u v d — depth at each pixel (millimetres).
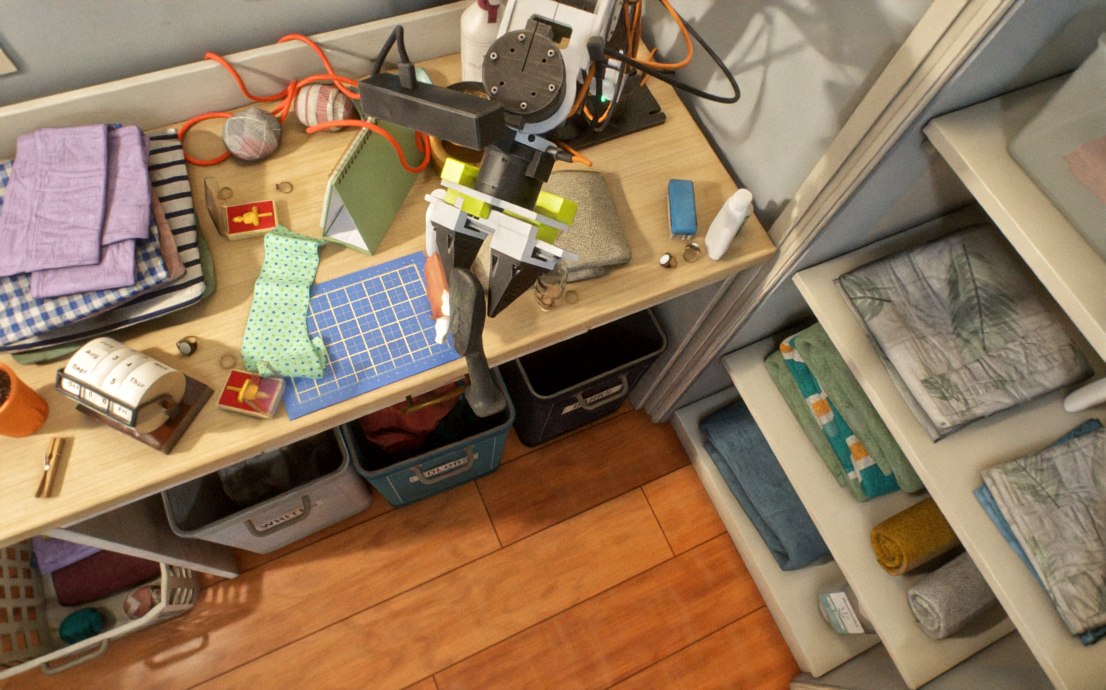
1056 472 983
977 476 987
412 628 1610
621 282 1013
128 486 830
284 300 943
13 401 774
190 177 1014
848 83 849
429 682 1568
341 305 951
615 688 1601
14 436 831
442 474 1382
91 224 845
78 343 879
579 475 1797
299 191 1022
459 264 653
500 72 510
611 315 1005
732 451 1654
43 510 810
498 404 691
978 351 1051
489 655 1603
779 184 1041
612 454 1829
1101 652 903
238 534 1366
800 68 916
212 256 965
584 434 1844
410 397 995
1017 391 1020
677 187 1052
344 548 1667
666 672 1626
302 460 1486
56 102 938
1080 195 747
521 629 1633
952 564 1238
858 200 923
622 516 1765
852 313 1078
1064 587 915
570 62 552
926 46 712
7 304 817
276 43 1045
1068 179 755
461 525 1716
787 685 1640
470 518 1725
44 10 864
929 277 1093
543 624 1642
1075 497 971
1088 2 685
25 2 847
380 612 1617
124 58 964
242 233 971
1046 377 1031
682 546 1749
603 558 1718
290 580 1626
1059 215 733
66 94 944
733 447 1659
